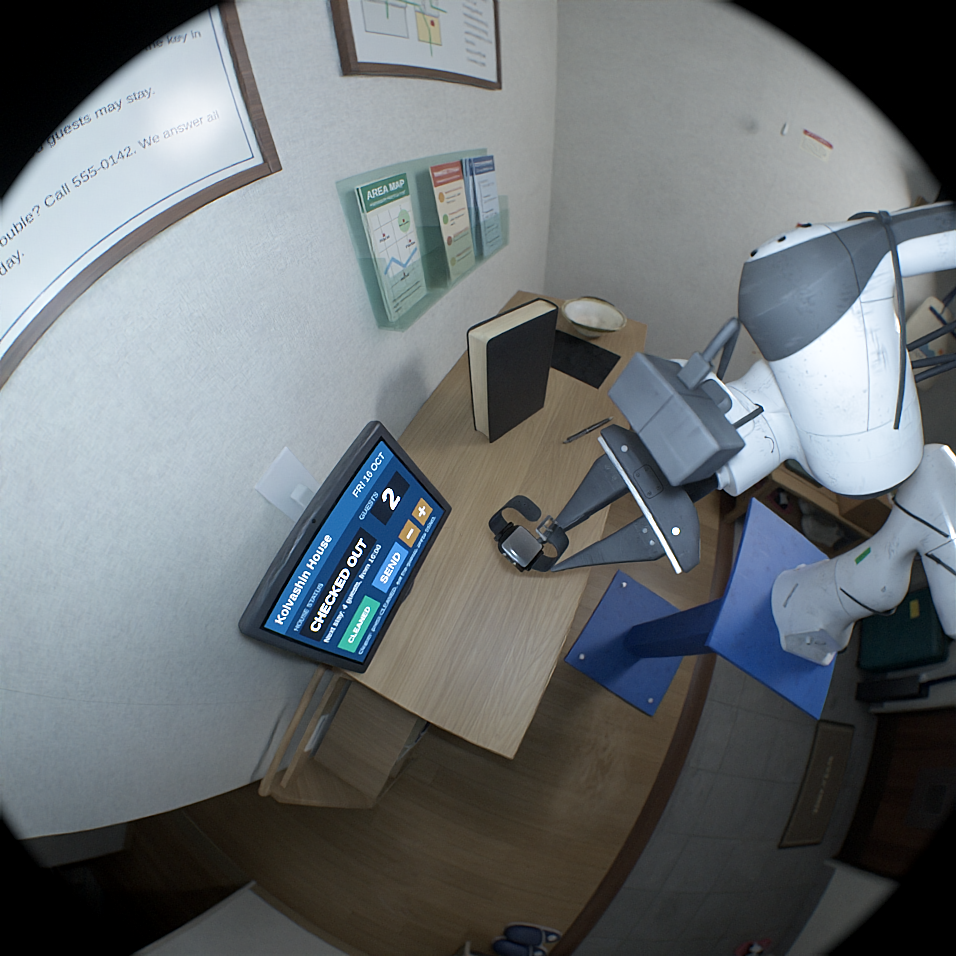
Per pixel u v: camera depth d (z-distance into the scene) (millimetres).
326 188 229
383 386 517
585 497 292
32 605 98
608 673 1081
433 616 468
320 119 159
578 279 1041
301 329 314
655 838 744
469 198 431
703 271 767
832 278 67
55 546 122
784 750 802
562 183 727
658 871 660
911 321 316
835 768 658
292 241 239
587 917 589
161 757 238
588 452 588
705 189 529
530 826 836
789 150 264
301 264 266
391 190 285
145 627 226
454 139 326
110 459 163
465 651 443
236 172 135
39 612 105
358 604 347
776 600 409
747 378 196
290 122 139
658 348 1130
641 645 973
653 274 879
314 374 367
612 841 768
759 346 135
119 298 119
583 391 663
